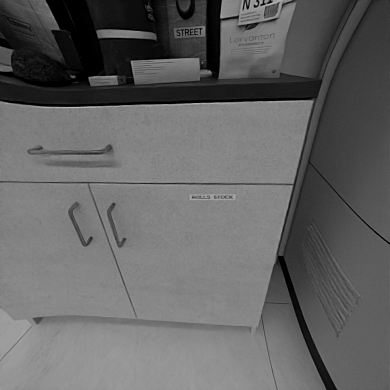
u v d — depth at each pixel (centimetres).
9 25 64.6
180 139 43.0
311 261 75.9
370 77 52.3
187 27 58.6
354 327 56.0
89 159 47.3
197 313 78.5
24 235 62.9
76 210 55.9
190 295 72.6
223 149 43.3
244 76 45.8
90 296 78.6
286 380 76.4
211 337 86.7
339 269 58.9
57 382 80.9
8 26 64.8
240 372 77.3
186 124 41.3
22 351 90.0
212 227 55.1
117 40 46.7
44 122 43.6
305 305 80.8
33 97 41.2
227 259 61.2
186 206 52.1
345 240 56.8
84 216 56.8
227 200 50.1
